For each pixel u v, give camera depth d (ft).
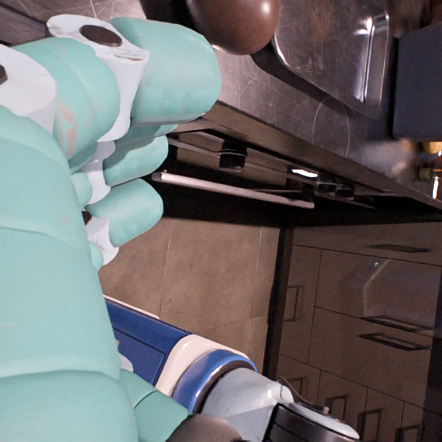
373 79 1.628
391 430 5.023
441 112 1.755
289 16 1.178
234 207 5.586
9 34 0.706
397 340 4.954
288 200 2.677
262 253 6.233
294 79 1.241
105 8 0.732
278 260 6.614
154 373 2.085
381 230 5.300
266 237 6.273
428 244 4.892
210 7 0.779
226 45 0.845
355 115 1.613
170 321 4.862
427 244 4.900
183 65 0.205
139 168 0.368
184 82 0.208
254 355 6.353
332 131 1.473
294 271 6.175
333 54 1.410
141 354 2.211
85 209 0.386
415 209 6.288
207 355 2.199
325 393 5.670
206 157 1.982
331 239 5.787
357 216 5.543
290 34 1.192
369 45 1.628
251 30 0.807
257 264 6.159
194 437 0.290
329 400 5.620
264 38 0.844
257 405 1.915
